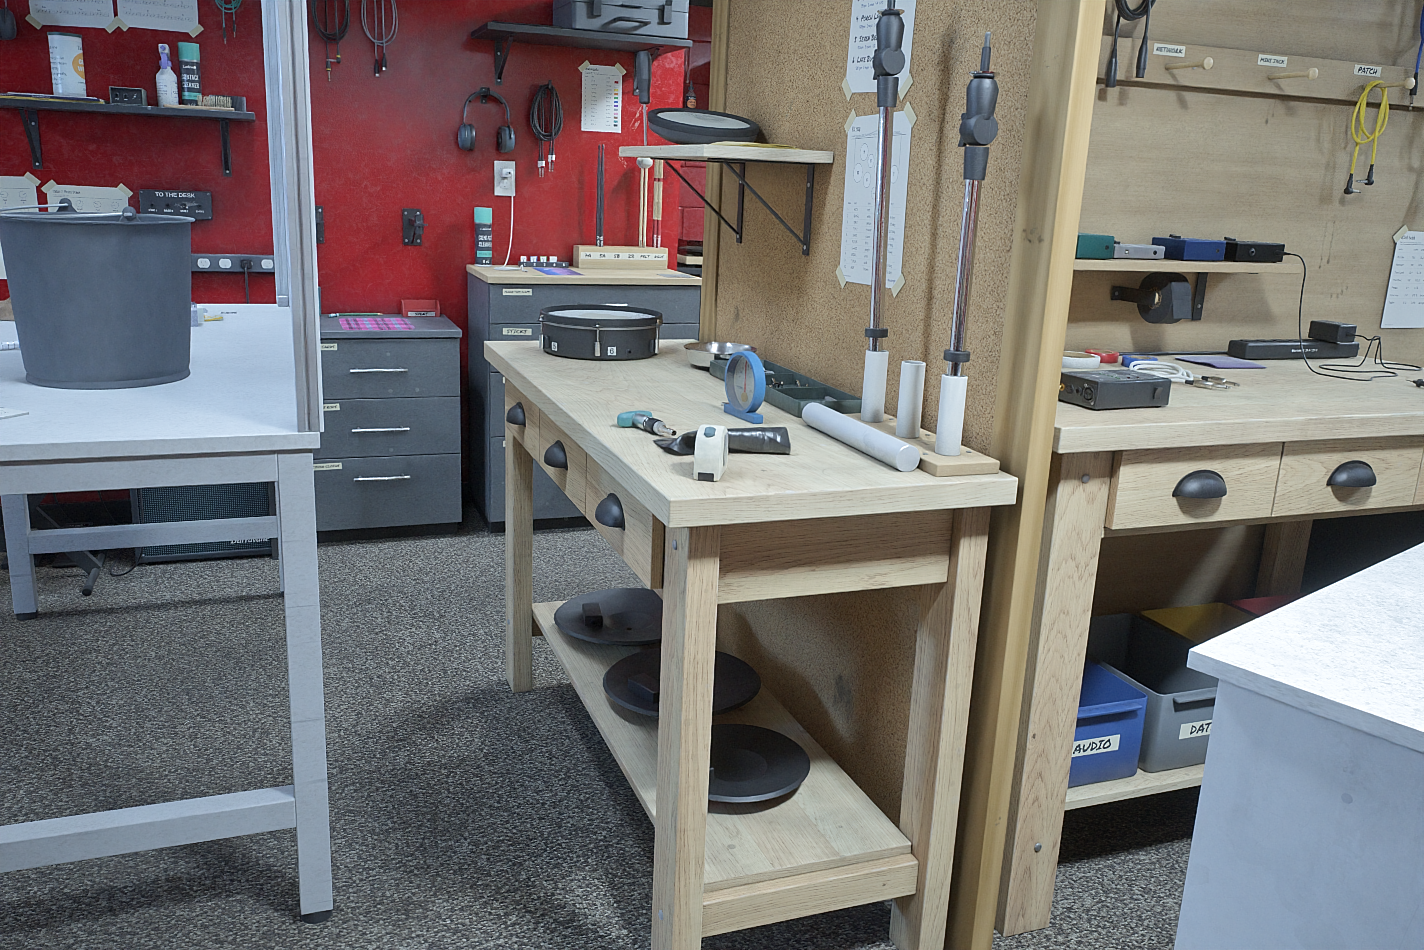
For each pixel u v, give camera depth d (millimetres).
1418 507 1953
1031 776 1785
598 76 3904
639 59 2331
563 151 3925
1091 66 1428
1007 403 1580
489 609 3128
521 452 2500
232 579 3262
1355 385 2081
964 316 1533
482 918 1842
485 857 2005
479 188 3856
